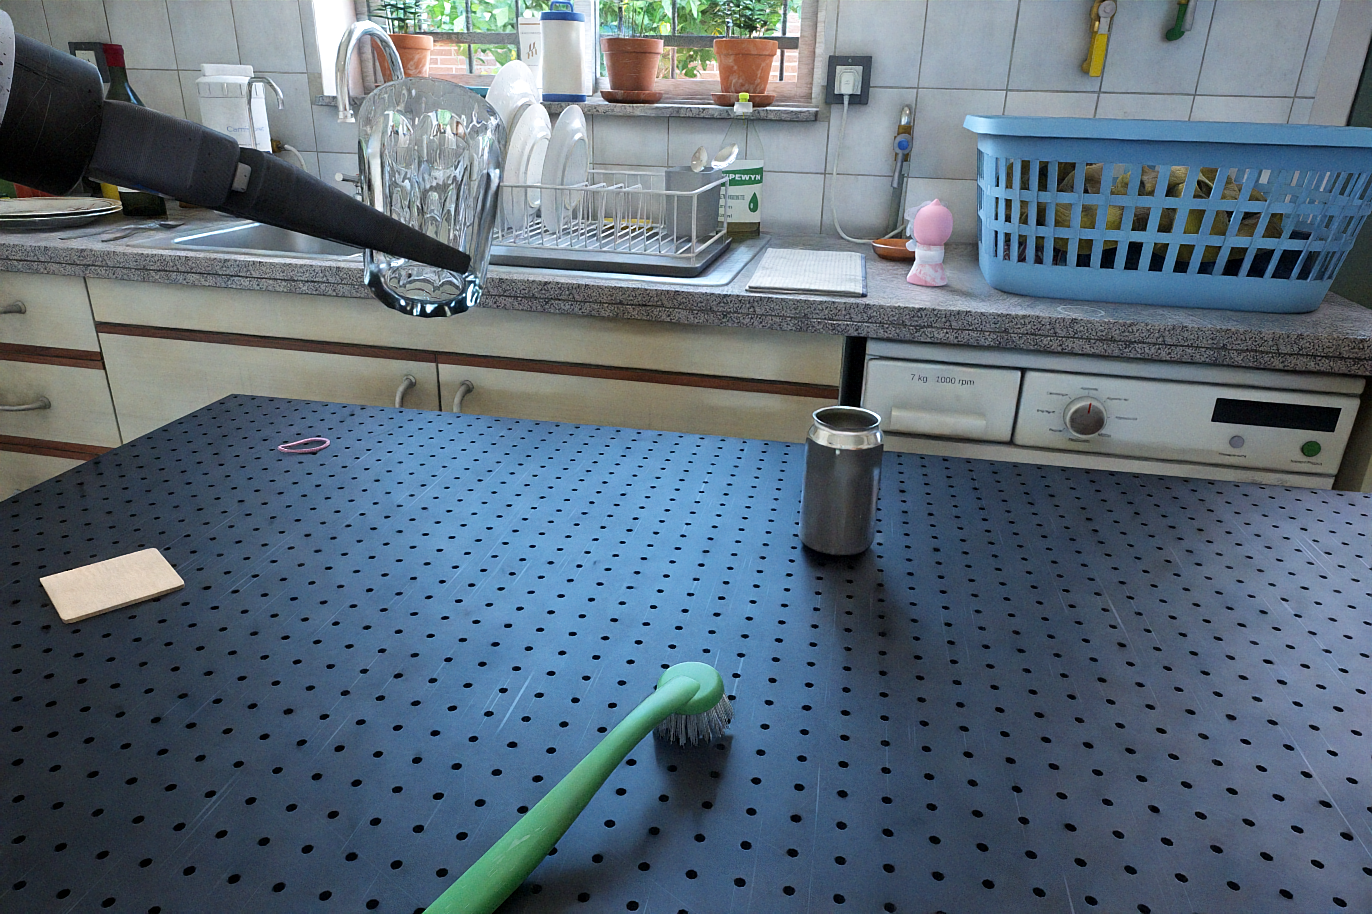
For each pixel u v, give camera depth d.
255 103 1.679
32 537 0.785
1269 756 0.560
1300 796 0.528
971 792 0.524
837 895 0.455
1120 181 1.238
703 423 1.284
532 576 0.743
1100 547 0.817
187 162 0.326
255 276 1.329
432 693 0.597
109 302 1.429
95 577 0.718
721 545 0.803
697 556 0.783
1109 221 1.163
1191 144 1.078
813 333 1.202
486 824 0.492
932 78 1.575
